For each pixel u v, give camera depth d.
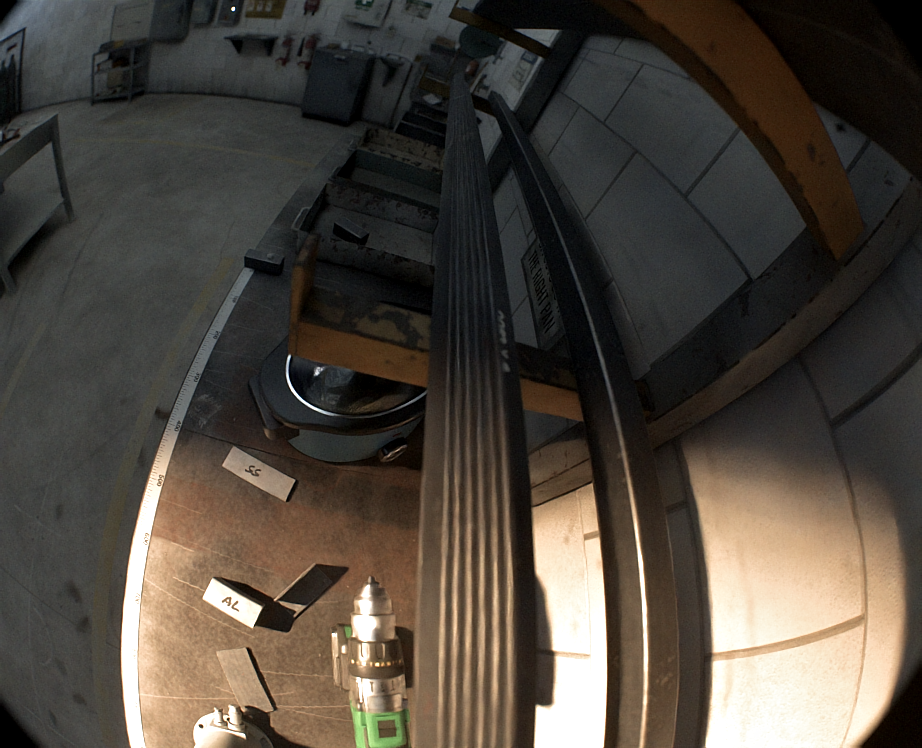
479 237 0.275
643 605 0.165
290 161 2.541
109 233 1.444
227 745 0.173
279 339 0.639
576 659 0.392
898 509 0.085
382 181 1.119
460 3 2.397
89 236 1.357
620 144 0.601
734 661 0.182
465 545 0.147
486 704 0.098
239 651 0.317
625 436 0.238
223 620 0.339
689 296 0.409
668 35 0.082
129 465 0.983
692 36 0.077
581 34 0.769
